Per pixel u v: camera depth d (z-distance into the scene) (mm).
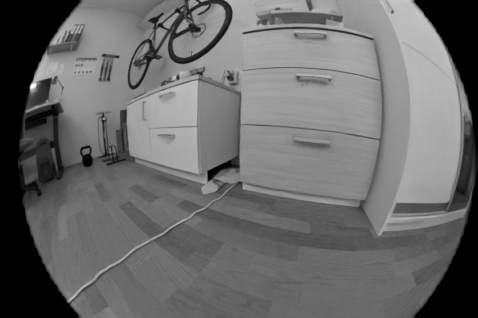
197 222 460
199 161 696
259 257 328
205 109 676
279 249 354
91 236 227
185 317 136
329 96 445
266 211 550
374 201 413
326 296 180
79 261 107
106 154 1297
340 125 455
